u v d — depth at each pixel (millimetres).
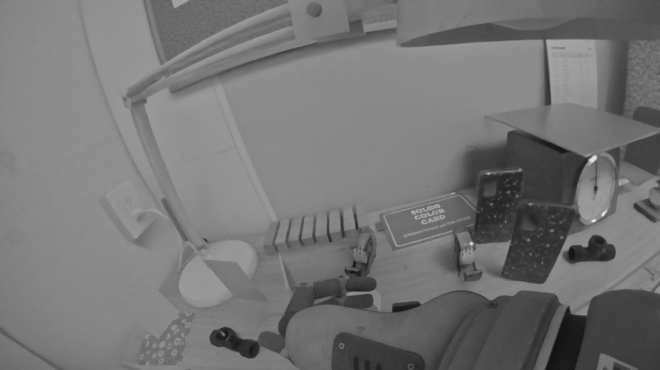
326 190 539
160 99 405
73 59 280
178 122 434
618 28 64
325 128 472
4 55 135
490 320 56
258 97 431
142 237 447
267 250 477
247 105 436
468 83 443
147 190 500
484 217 354
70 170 285
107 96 379
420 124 481
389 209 554
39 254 191
